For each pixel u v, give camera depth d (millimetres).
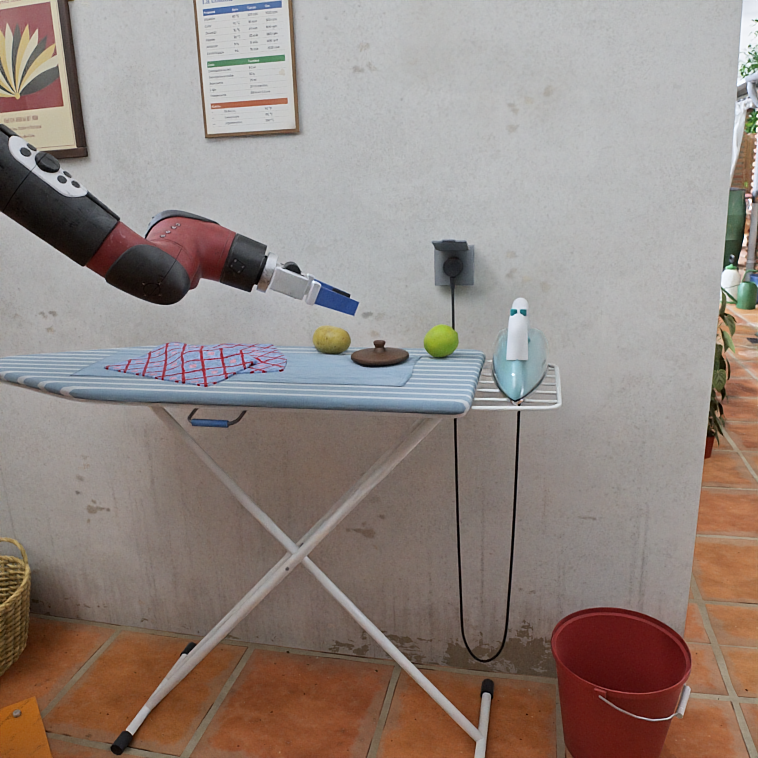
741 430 3351
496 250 1484
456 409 1132
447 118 1432
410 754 1524
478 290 1516
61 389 1317
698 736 1530
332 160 1508
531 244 1464
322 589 1824
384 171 1490
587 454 1563
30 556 2027
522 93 1386
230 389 1250
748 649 1806
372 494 1713
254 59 1475
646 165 1372
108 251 892
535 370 1230
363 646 1846
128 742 1557
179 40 1509
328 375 1310
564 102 1373
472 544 1690
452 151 1448
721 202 1359
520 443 1591
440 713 1642
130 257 901
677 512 1553
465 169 1452
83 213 868
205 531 1857
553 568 1660
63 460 1899
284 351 1518
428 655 1808
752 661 1760
